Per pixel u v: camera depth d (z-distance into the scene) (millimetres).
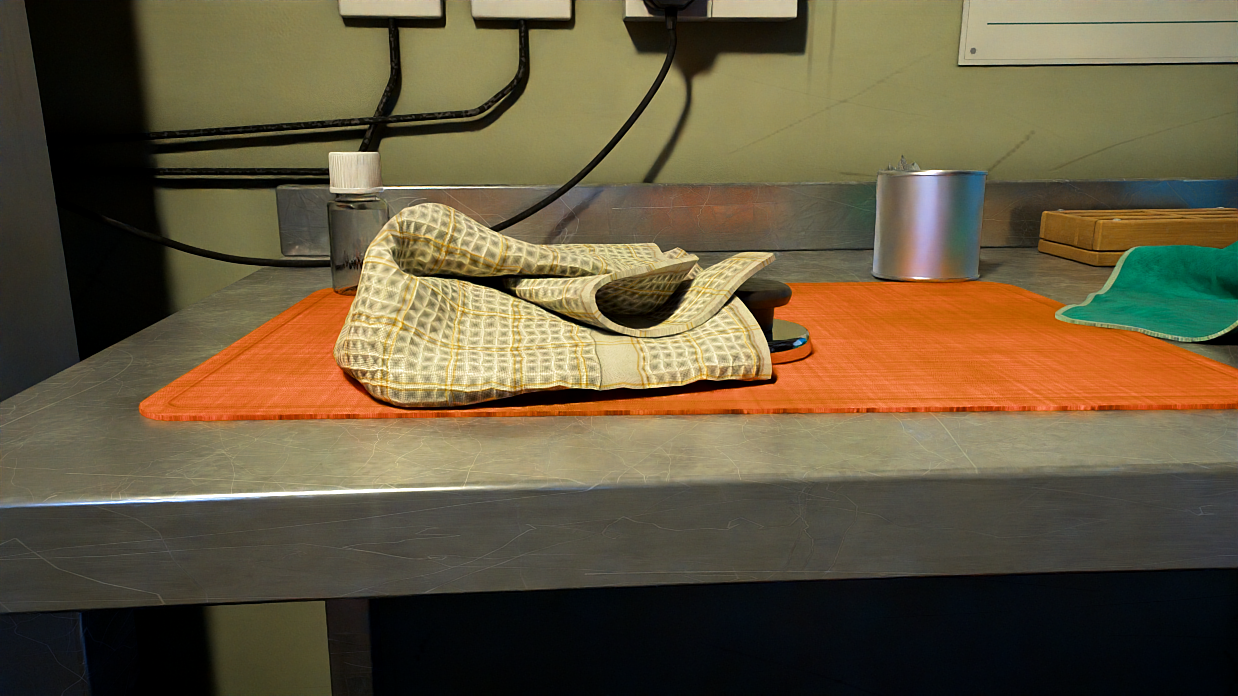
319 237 805
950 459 324
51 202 633
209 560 301
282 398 388
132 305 850
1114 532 322
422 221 415
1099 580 990
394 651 950
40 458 327
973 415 372
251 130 807
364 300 385
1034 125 871
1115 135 879
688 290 455
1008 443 340
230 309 582
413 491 301
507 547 307
